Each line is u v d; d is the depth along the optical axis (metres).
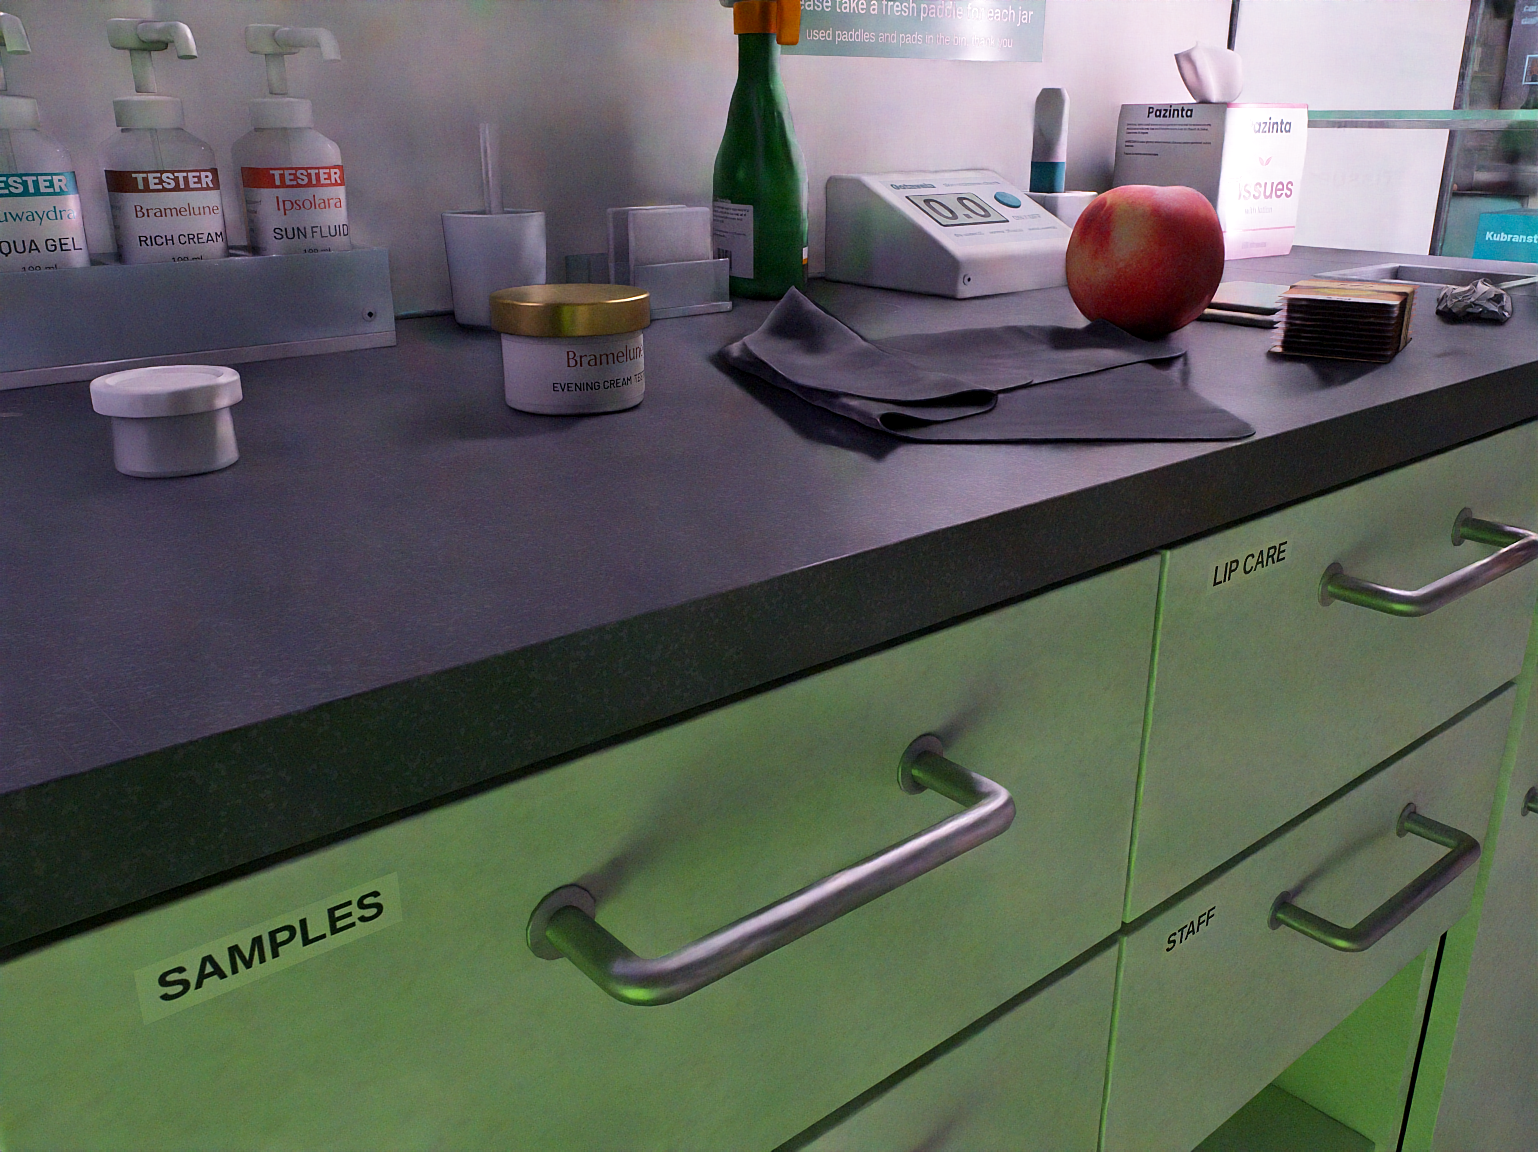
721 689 0.337
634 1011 0.350
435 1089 0.312
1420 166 1.571
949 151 1.026
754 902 0.370
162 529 0.376
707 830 0.350
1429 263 1.068
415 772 0.283
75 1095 0.254
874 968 0.416
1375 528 0.575
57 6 0.616
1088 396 0.548
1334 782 0.619
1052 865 0.471
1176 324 0.691
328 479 0.428
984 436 0.479
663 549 0.359
